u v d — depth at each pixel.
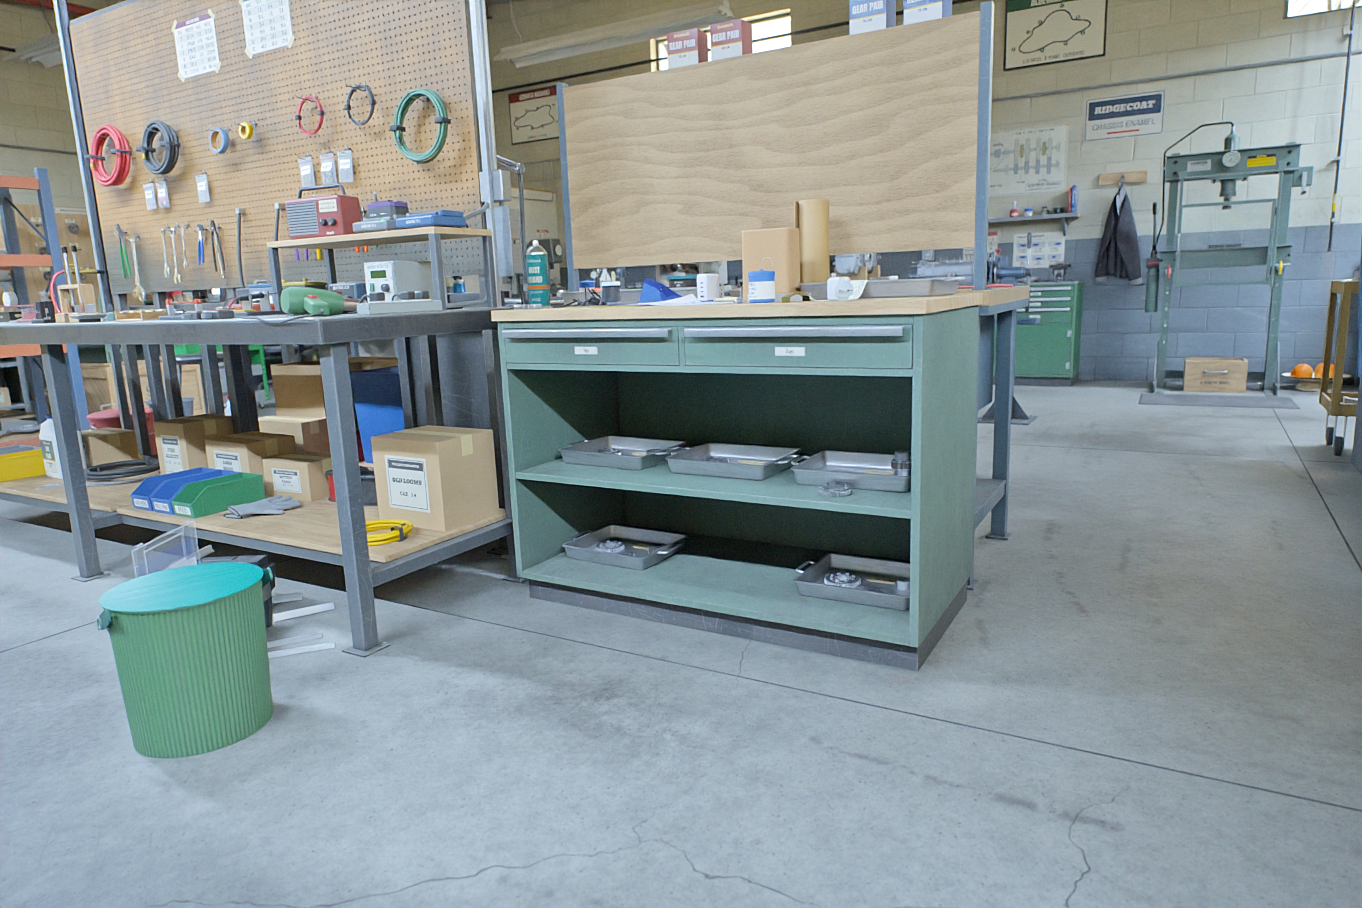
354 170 3.225
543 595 2.674
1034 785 1.614
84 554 3.041
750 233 2.326
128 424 4.383
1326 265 6.631
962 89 2.371
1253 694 1.925
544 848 1.485
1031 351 7.276
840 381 2.617
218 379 4.108
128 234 4.052
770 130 2.668
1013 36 7.413
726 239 2.809
